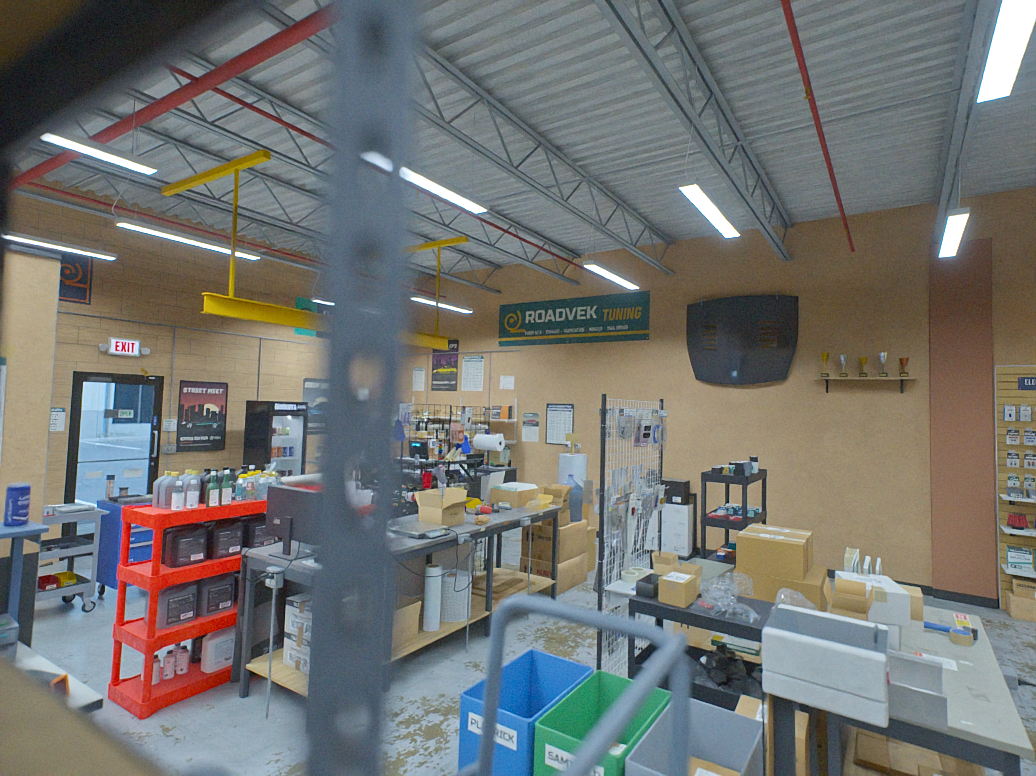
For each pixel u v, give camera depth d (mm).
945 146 4885
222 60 4070
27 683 353
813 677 1814
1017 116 4501
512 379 9202
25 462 2281
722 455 7316
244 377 8217
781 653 1867
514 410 9148
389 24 198
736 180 4633
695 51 3670
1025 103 4355
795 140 4933
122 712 3399
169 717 3350
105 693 3612
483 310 9613
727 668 2774
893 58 3795
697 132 3885
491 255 8817
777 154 5171
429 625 4158
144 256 7157
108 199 6848
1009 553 5558
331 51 178
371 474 191
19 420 2266
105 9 340
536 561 5765
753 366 7063
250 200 6840
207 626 3646
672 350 7755
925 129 4695
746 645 3757
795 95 4247
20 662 376
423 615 4199
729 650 2915
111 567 5144
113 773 270
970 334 5960
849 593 2540
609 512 3618
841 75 3978
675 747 795
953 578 5932
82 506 5029
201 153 5405
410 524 4262
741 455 7188
